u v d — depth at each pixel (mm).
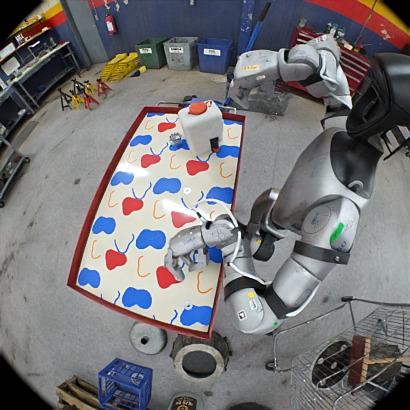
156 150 596
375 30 914
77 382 672
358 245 1252
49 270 1093
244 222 1346
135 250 454
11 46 1023
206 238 316
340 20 1081
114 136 1721
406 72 68
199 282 425
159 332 914
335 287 1112
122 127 1780
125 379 778
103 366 807
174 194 526
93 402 545
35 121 2042
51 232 1244
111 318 999
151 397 731
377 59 96
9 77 1379
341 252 190
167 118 669
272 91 280
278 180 1508
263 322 198
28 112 2264
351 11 890
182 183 542
